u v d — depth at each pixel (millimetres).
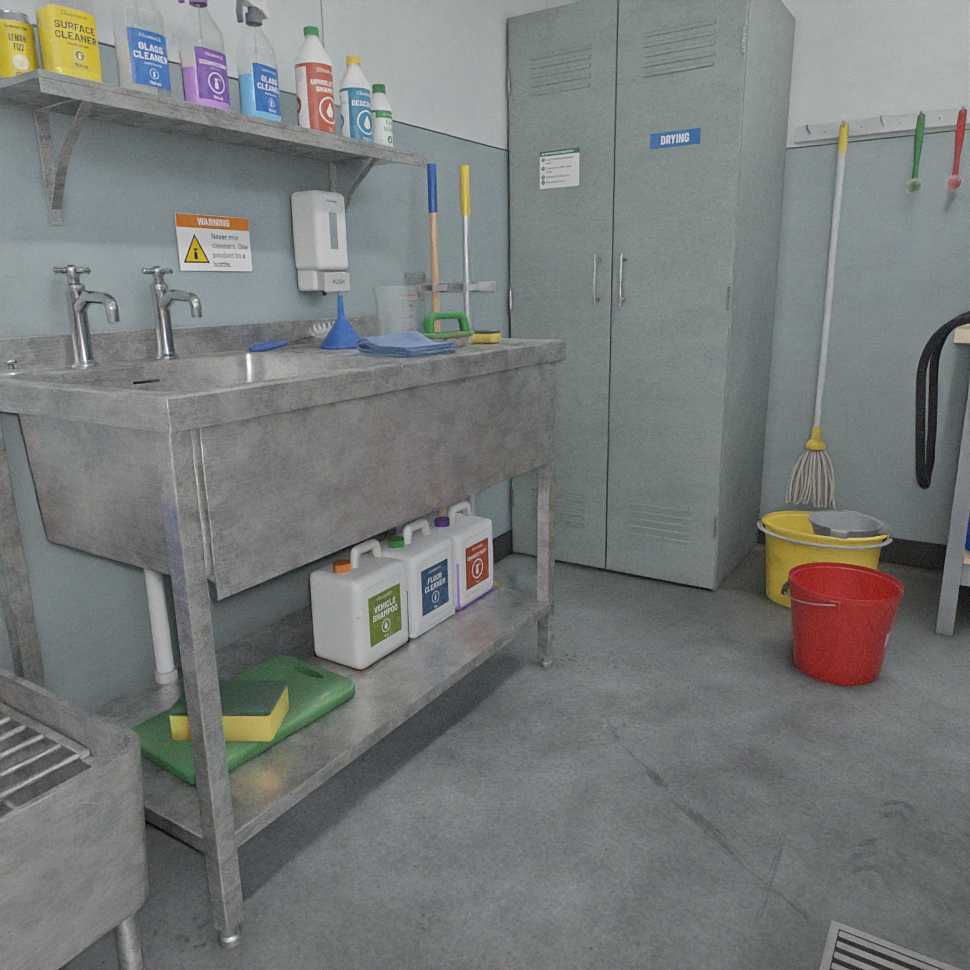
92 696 1617
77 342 1442
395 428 1416
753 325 2682
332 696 1571
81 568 1564
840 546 2355
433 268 2303
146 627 1708
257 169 1818
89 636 1596
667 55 2353
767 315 2838
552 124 2597
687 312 2486
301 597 2108
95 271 1517
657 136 2420
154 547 1170
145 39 1392
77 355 1449
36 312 1432
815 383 2901
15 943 964
